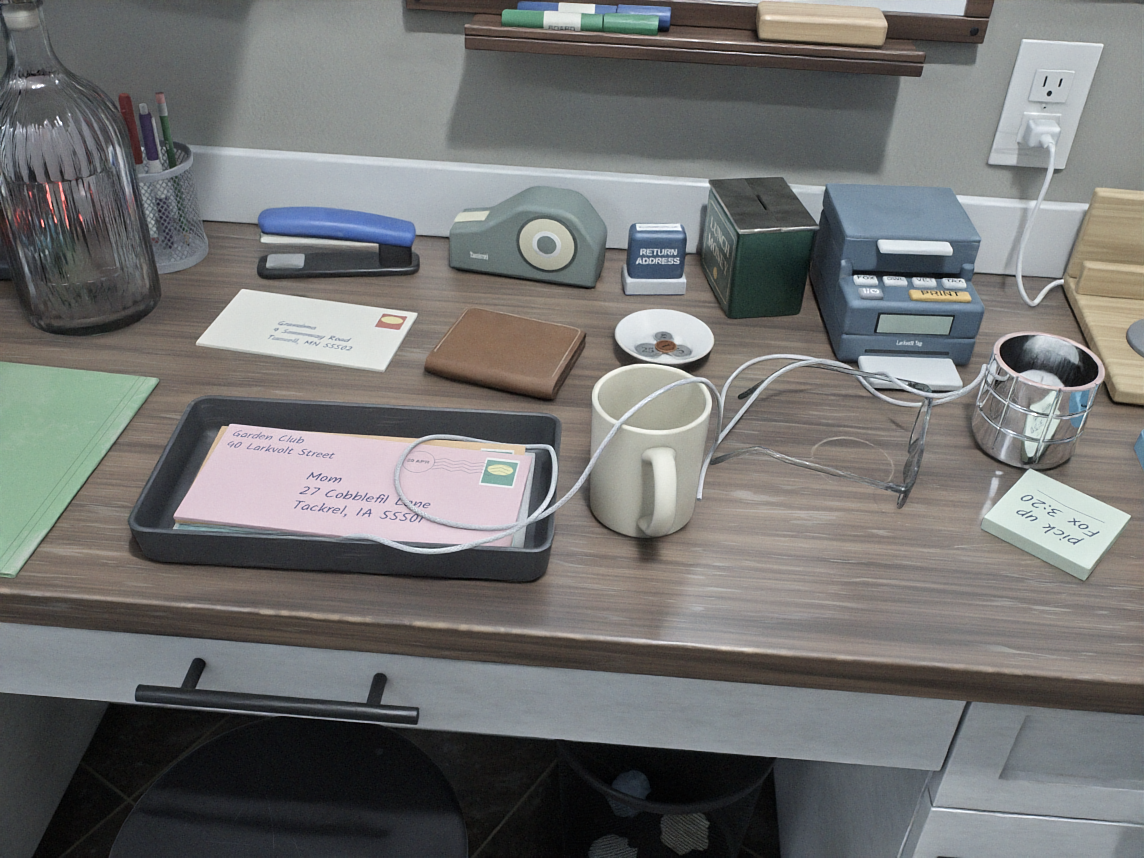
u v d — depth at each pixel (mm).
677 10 971
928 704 763
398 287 1040
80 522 774
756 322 1015
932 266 962
